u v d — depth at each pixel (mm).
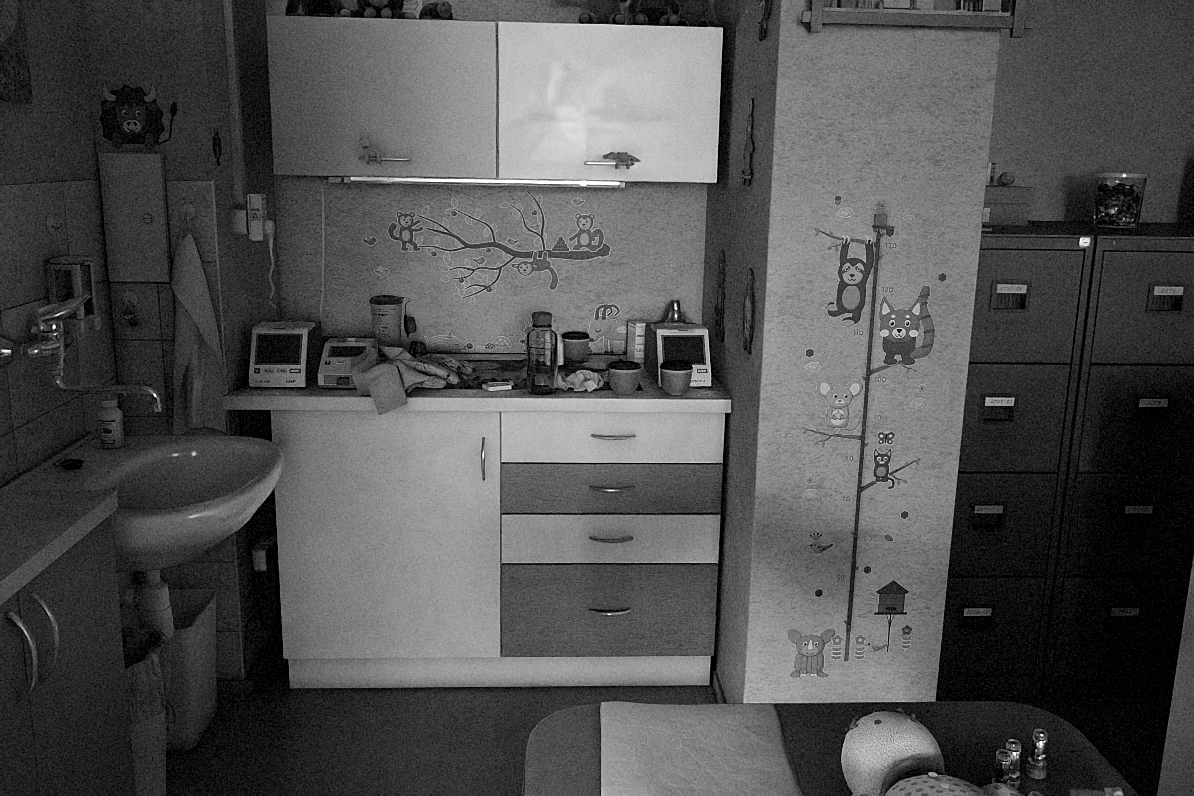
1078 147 3333
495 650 2950
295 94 2800
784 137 2329
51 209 2366
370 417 2784
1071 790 1171
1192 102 3320
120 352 2721
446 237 3293
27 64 2235
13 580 1594
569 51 2812
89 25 2551
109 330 2685
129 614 2730
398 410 2763
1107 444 2867
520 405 2777
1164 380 2835
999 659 2996
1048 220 3380
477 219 3286
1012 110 3297
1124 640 3001
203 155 2631
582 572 2911
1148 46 3275
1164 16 3257
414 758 2662
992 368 2805
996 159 3328
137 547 2040
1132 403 2845
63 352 2228
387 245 3289
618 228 3315
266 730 2776
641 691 3017
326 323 3333
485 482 2840
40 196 2314
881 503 2532
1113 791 1161
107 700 1973
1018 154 3328
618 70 2829
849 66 2302
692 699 2978
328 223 3265
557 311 3363
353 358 2870
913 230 2389
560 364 3201
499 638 2942
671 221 3318
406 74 2804
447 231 3289
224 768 2603
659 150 2882
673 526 2895
